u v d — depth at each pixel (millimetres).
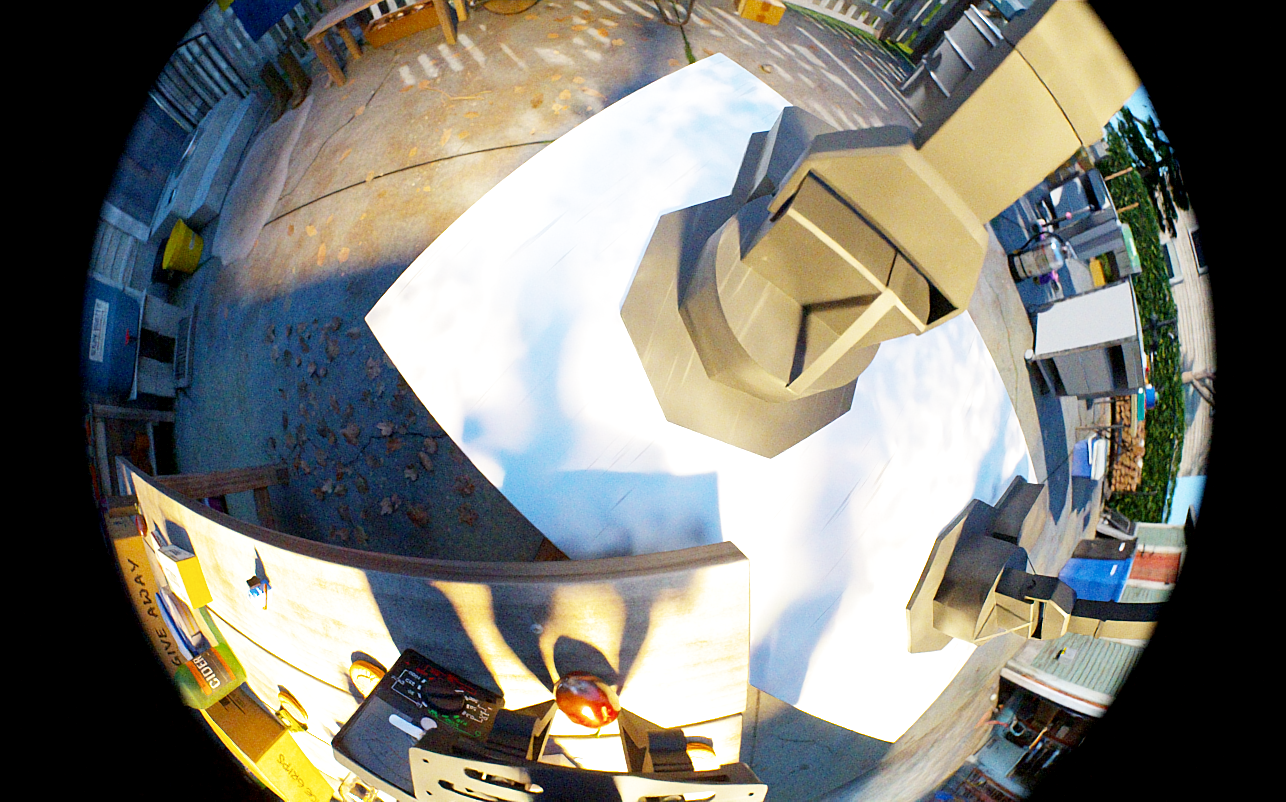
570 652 174
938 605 252
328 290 911
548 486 245
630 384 259
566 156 273
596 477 250
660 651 180
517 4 1050
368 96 994
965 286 109
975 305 1219
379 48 1027
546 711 135
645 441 256
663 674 178
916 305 137
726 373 224
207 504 579
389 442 890
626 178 276
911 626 256
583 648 176
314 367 877
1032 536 242
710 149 289
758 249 171
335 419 876
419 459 901
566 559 319
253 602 113
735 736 176
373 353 917
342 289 919
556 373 254
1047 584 134
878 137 98
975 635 189
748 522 258
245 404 806
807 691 246
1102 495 1506
